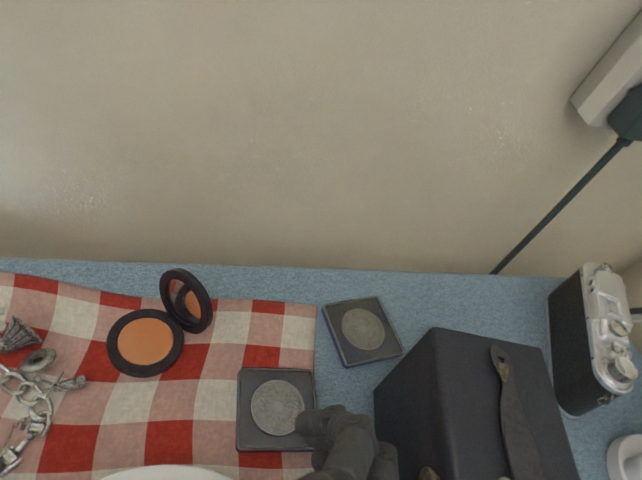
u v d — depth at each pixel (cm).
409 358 31.2
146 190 42.2
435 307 43.8
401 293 43.7
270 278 40.5
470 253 59.1
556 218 56.0
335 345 38.0
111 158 38.9
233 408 32.7
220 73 34.5
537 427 26.7
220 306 37.3
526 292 48.5
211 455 30.5
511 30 35.6
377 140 41.9
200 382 33.2
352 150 42.3
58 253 46.9
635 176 52.1
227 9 31.1
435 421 26.4
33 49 31.1
